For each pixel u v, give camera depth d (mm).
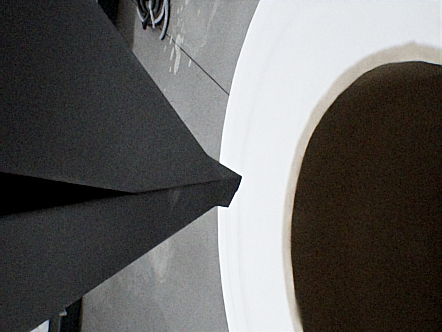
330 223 183
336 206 183
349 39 154
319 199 180
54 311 56
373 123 173
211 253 2453
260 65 186
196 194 68
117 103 52
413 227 194
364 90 160
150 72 2810
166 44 2672
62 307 57
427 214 196
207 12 2387
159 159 60
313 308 179
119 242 60
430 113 178
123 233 60
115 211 58
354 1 152
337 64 158
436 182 195
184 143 62
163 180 62
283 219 180
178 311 2705
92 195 56
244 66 193
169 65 2659
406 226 194
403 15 140
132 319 3112
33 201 52
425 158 189
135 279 3058
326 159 175
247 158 193
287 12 174
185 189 66
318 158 174
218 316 2434
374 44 147
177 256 2687
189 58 2517
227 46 2286
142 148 58
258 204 190
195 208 69
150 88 55
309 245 181
